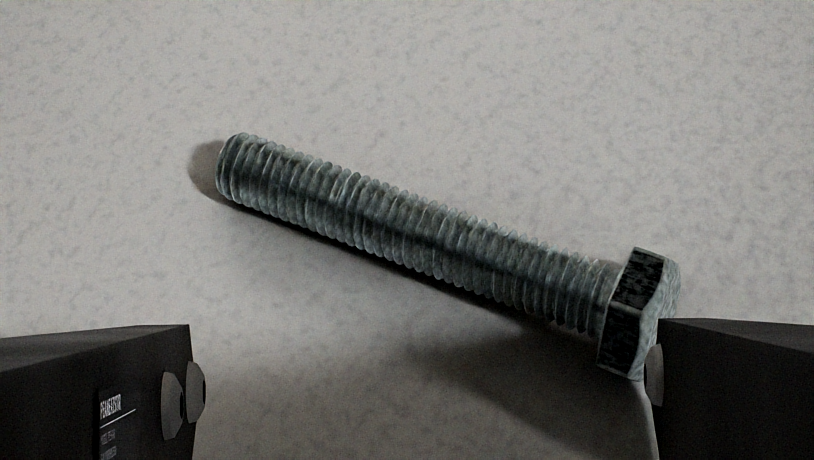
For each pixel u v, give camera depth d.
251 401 0.209
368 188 0.213
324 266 0.218
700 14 0.233
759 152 0.222
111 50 0.236
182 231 0.221
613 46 0.231
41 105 0.232
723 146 0.223
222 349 0.213
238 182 0.218
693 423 0.167
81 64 0.235
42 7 0.240
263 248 0.219
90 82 0.233
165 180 0.225
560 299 0.204
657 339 0.192
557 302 0.204
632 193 0.220
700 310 0.212
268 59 0.234
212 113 0.230
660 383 0.187
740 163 0.222
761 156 0.222
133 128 0.229
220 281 0.218
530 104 0.228
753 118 0.225
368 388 0.209
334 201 0.213
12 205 0.225
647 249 0.216
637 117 0.226
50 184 0.226
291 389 0.210
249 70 0.233
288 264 0.218
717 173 0.221
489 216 0.220
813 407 0.115
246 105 0.230
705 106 0.226
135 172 0.226
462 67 0.231
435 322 0.213
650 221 0.218
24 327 0.216
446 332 0.212
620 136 0.225
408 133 0.227
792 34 0.231
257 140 0.218
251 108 0.230
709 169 0.221
